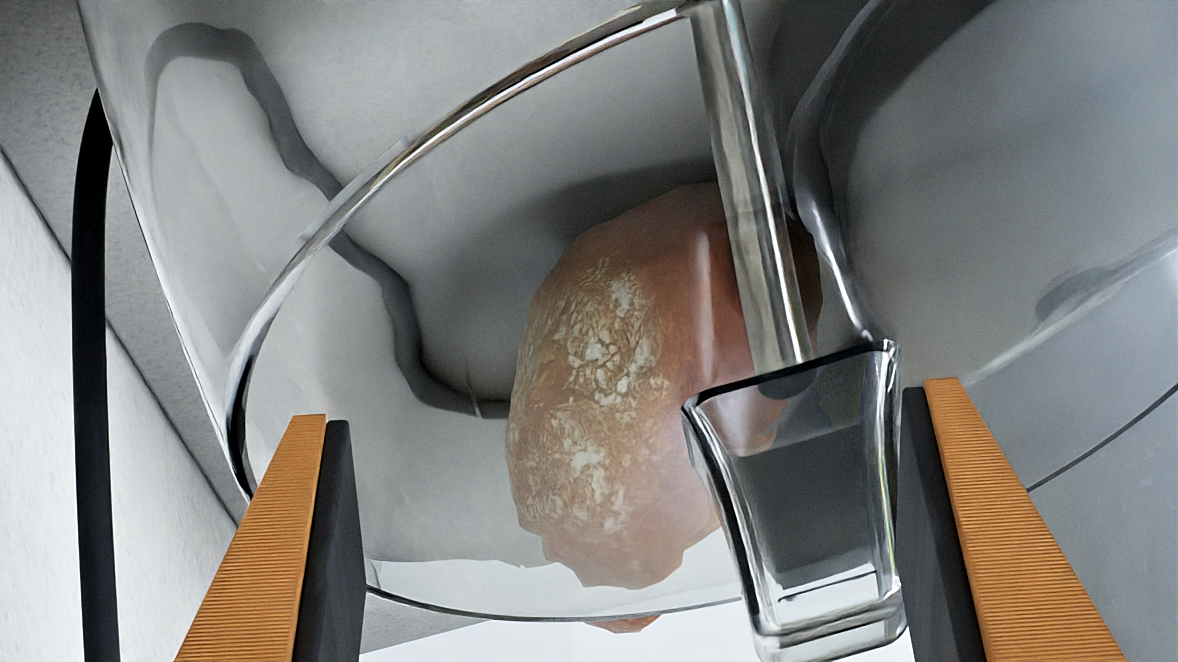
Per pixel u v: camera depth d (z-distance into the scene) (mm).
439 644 748
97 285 353
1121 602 388
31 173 458
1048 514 403
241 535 149
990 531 145
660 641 739
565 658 741
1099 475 394
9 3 408
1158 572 383
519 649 744
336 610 151
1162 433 386
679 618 741
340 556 154
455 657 746
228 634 140
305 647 141
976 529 145
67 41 422
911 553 159
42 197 467
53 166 458
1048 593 139
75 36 421
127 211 479
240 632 140
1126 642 387
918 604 156
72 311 352
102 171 365
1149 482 387
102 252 357
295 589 144
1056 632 136
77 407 343
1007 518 146
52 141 450
